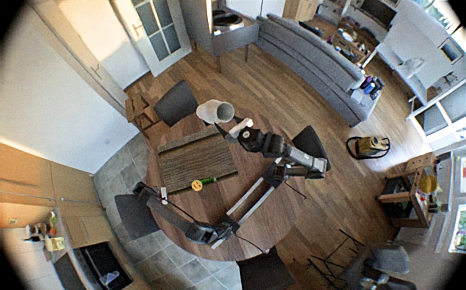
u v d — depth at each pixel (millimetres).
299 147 1172
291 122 2003
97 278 666
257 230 899
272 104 2097
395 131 1983
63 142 1004
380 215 1493
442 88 1358
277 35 1979
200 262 1413
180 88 1192
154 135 1950
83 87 884
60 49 522
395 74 2429
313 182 1731
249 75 2283
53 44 430
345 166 1786
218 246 861
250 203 962
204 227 530
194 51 2533
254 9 2437
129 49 1689
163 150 1081
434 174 1020
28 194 473
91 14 840
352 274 744
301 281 908
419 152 1814
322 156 967
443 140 1414
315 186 1713
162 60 2185
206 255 836
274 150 506
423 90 1609
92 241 957
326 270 1303
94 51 1264
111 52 1494
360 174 1737
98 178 1722
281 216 927
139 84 2292
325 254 1393
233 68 2340
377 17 1930
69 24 655
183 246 853
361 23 2562
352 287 708
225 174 1025
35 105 529
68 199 971
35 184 596
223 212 942
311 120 2017
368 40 2653
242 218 910
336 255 1369
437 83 1450
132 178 1745
